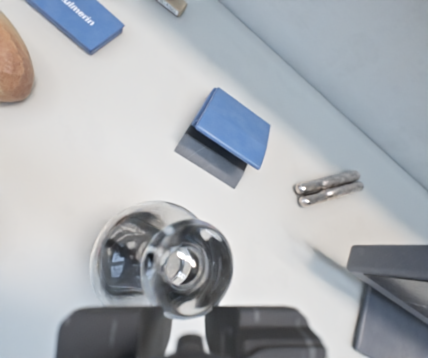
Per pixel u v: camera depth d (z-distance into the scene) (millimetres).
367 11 417
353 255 375
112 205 349
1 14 290
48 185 324
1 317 279
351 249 384
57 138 340
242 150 364
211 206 407
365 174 575
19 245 299
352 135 588
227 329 118
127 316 97
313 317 437
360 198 551
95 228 335
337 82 539
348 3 420
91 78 376
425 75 452
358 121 592
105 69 388
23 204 309
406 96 496
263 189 455
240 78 491
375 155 605
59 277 307
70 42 376
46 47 361
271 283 420
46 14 361
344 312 466
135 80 404
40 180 322
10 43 286
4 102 325
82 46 373
